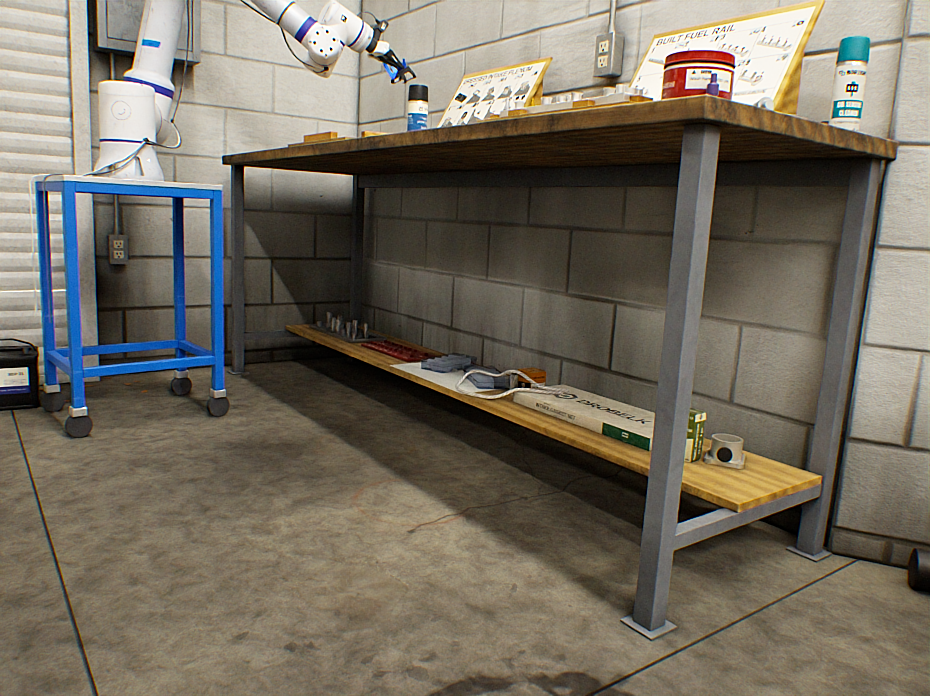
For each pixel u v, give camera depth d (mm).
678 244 1110
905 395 1440
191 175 2842
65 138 2518
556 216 2214
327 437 2173
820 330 1560
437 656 1117
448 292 2721
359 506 1675
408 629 1186
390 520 1607
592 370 2132
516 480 1896
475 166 2219
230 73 2860
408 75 2853
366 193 3198
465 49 2542
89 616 1168
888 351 1443
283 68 2981
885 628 1255
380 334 2951
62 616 1163
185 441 2065
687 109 1045
